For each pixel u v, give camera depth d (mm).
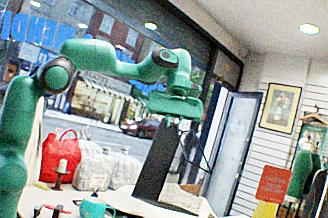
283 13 2756
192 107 1012
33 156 1550
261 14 2953
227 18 3351
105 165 1856
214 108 4572
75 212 1328
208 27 3476
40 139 1603
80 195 1604
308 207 2631
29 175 1523
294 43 3429
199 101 1019
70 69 816
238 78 4346
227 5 3001
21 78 799
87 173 1753
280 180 1899
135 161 2106
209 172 861
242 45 4155
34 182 1613
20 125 793
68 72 805
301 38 3204
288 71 3842
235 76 4282
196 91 1035
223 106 4479
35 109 837
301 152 3095
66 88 814
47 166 1694
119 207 1396
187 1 3085
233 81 4261
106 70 948
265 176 1869
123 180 2026
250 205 3760
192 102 1019
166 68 1020
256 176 3805
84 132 2145
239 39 3944
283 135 3693
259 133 3916
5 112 783
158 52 1010
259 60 4247
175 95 1059
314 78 3644
